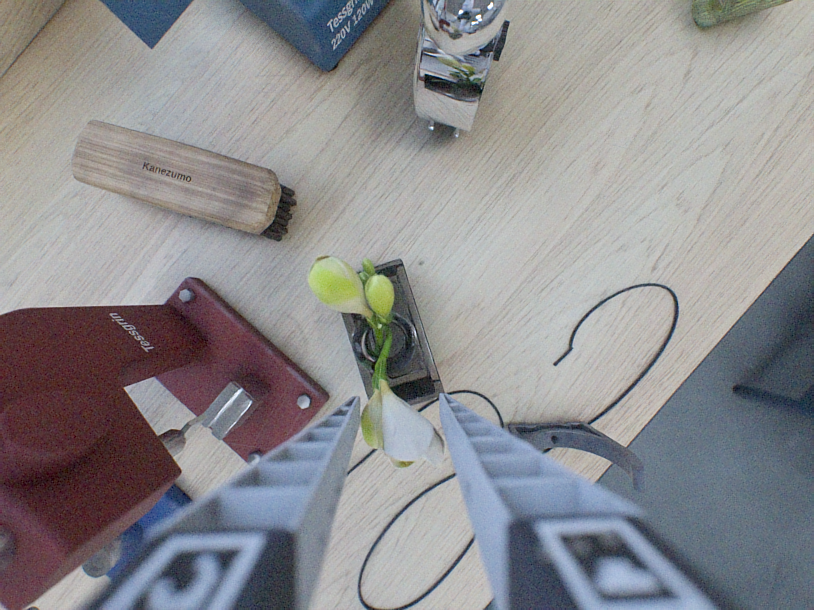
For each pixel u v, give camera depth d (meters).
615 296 0.255
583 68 0.259
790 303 1.012
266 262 0.267
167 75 0.273
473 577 0.255
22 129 0.278
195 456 0.266
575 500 0.073
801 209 0.250
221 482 0.264
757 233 0.251
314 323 0.264
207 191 0.223
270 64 0.270
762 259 0.251
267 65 0.270
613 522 0.058
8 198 0.277
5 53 0.271
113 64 0.275
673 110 0.256
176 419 0.267
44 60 0.278
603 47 0.259
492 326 0.258
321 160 0.266
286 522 0.071
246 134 0.269
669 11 0.257
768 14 0.254
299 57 0.269
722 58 0.255
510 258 0.258
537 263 0.258
